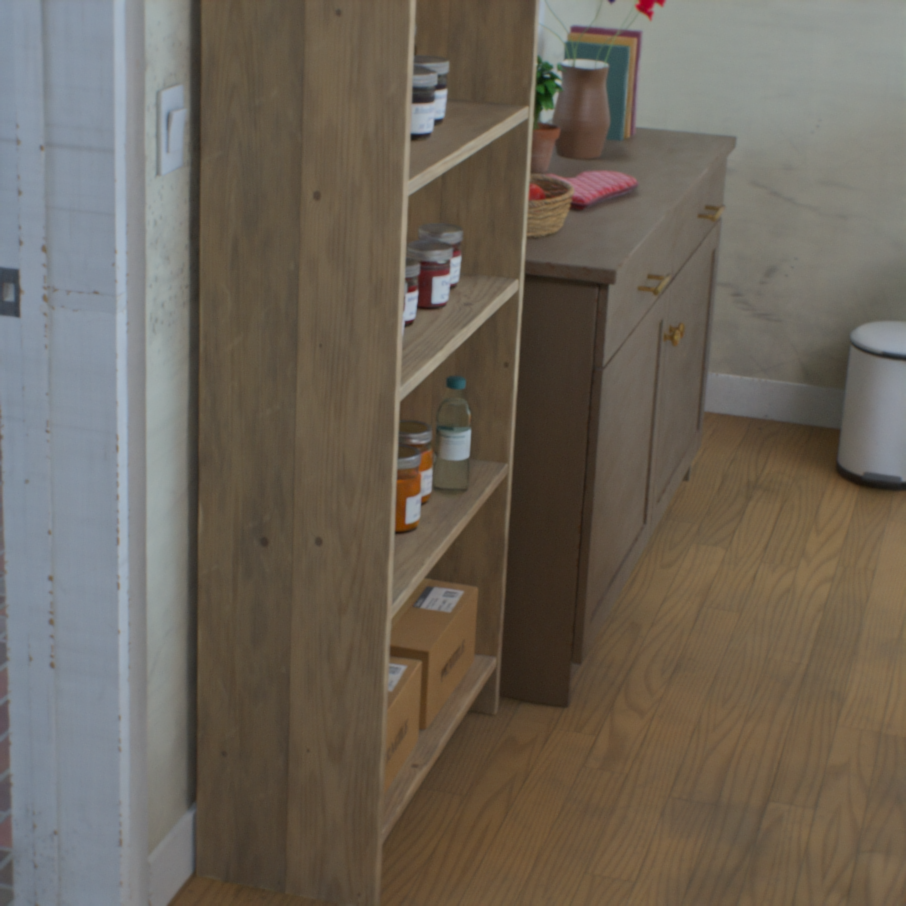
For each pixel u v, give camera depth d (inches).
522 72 135.84
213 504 119.82
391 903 126.36
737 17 208.88
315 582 119.52
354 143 110.59
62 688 114.34
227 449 118.45
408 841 133.50
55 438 109.52
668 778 143.22
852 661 163.01
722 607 172.02
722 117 212.41
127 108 104.09
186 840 126.72
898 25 204.72
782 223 214.05
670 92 213.12
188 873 127.86
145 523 113.64
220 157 113.01
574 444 146.29
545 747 146.77
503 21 135.15
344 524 117.83
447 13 136.03
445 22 136.26
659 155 180.19
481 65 136.47
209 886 127.25
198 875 128.23
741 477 202.76
